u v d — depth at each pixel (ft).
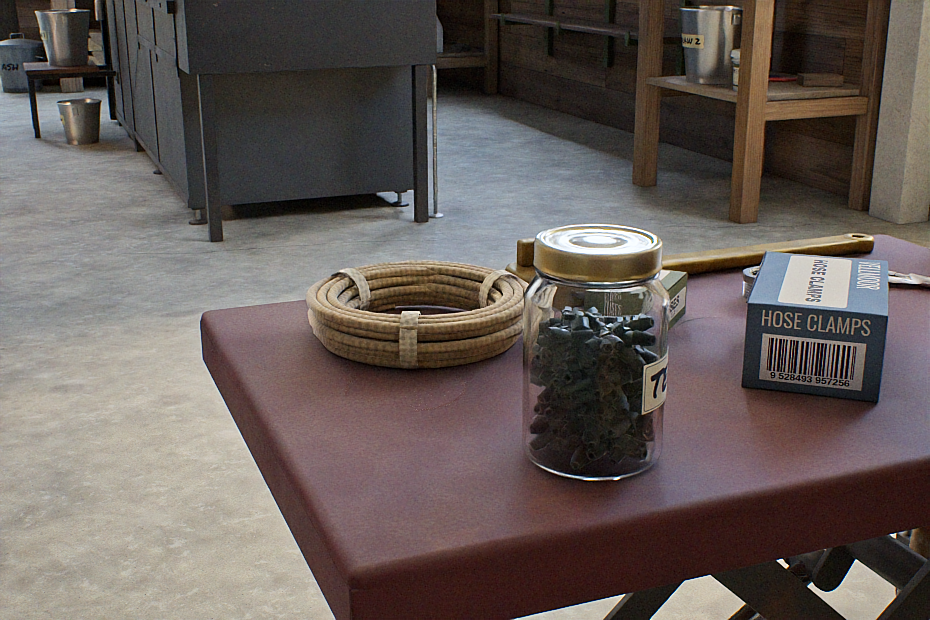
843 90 13.081
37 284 10.659
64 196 14.335
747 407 2.445
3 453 7.141
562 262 2.017
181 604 5.508
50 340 9.161
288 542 6.071
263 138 12.717
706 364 2.693
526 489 2.084
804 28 14.516
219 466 6.952
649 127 14.556
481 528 1.947
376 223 12.905
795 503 2.105
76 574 5.772
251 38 11.640
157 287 10.552
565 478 2.126
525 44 22.305
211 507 6.450
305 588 5.639
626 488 2.086
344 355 2.719
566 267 2.015
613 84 19.251
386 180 13.378
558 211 13.440
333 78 12.810
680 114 17.420
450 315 2.672
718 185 14.824
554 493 2.069
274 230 12.611
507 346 2.767
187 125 12.379
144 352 8.885
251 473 6.859
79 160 16.688
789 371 2.503
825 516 2.142
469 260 11.400
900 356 2.740
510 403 2.471
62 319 9.669
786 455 2.217
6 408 7.829
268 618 5.391
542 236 2.114
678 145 17.572
